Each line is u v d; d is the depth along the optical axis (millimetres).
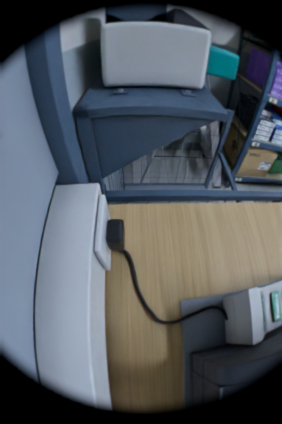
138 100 308
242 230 370
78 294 180
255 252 341
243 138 1366
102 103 301
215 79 1207
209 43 242
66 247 209
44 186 198
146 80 327
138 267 325
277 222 383
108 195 509
